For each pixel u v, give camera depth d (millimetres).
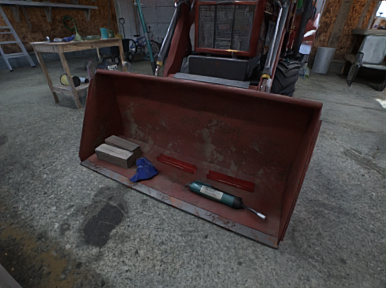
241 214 981
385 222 956
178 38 1479
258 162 1182
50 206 1003
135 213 991
